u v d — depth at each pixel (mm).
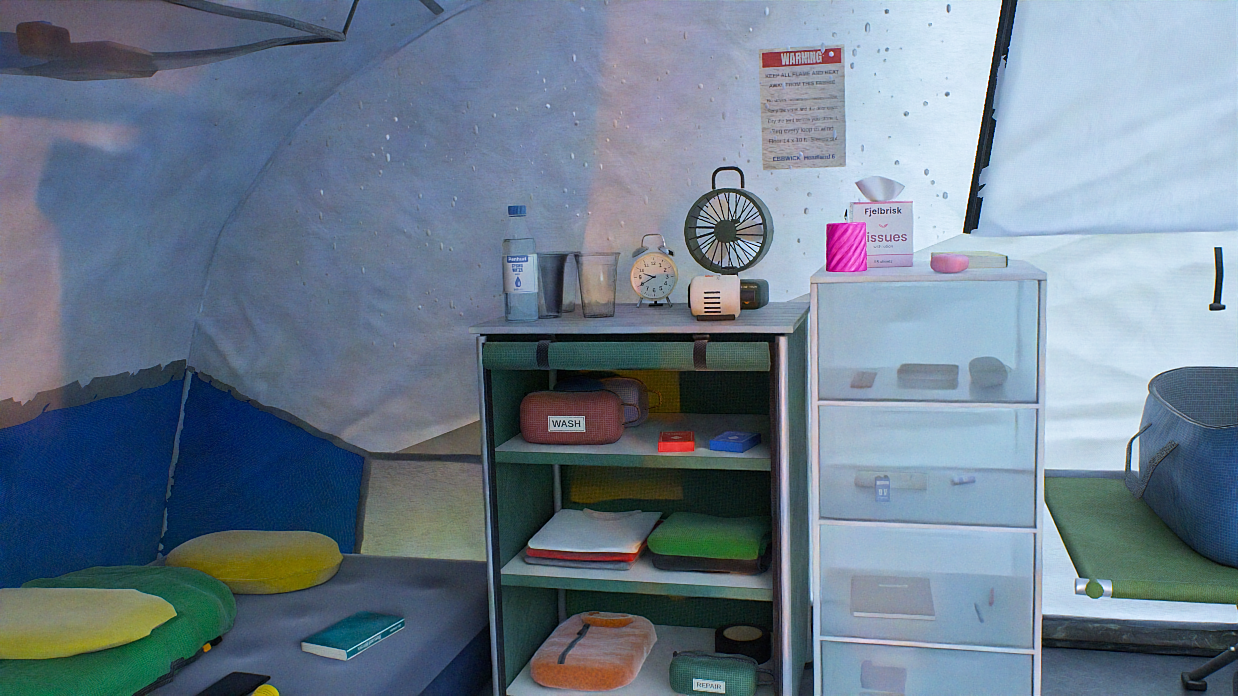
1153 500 2004
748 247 2363
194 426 2877
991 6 2120
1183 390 2168
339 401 2722
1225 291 2171
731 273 2222
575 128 2378
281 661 2098
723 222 2210
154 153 2229
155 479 2882
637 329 1976
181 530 2994
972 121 2181
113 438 2621
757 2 2217
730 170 2321
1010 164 2163
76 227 2194
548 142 2400
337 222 2585
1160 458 1870
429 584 2522
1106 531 1934
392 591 2465
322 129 2546
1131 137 2103
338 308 2651
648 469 2463
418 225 2540
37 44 1195
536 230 2458
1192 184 2104
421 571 2593
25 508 2410
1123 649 2443
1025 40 2099
